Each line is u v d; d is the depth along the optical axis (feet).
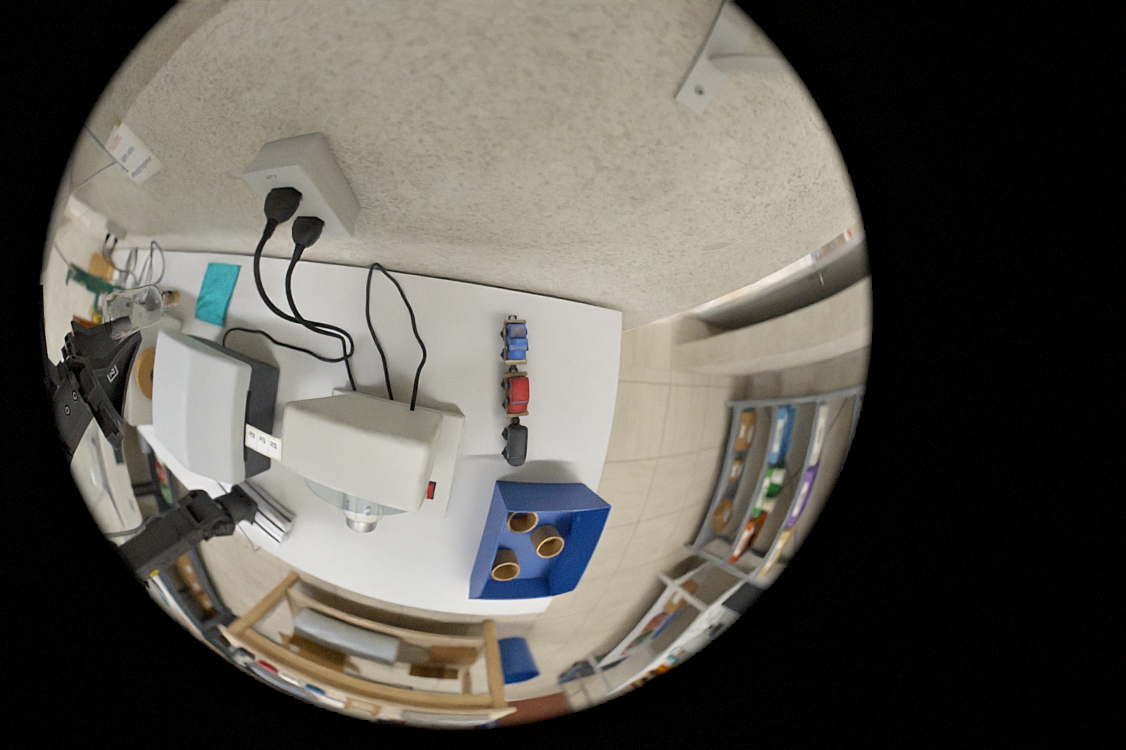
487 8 0.199
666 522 3.017
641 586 2.499
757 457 2.382
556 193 0.636
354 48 0.281
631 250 0.793
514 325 1.163
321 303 1.344
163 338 0.742
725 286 0.761
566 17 0.182
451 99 0.409
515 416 1.108
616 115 0.344
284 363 1.266
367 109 0.443
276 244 1.297
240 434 0.873
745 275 0.615
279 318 1.328
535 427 1.179
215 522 0.563
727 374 3.479
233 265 1.401
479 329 1.299
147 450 2.442
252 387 0.990
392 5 0.195
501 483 1.076
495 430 1.181
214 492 1.020
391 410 0.931
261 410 1.054
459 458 1.150
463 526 1.054
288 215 0.581
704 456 3.325
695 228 0.549
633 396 3.782
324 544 0.998
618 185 0.531
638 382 3.840
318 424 0.612
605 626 2.125
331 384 1.241
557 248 0.922
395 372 1.255
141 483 1.884
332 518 1.052
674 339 3.993
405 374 1.252
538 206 0.712
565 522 1.024
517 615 2.645
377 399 1.136
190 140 0.403
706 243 0.584
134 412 0.690
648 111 0.300
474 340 1.287
